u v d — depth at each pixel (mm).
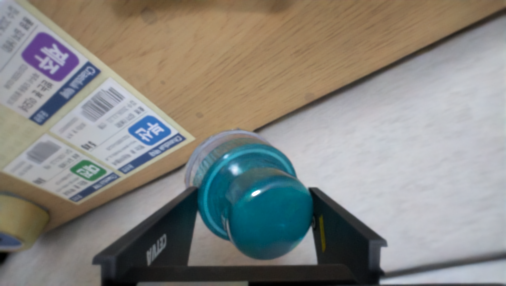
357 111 250
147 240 68
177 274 56
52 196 396
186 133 296
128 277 54
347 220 78
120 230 371
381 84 254
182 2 197
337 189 209
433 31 212
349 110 257
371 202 186
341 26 210
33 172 349
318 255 112
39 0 197
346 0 196
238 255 225
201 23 209
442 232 151
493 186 150
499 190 148
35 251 516
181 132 295
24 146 314
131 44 221
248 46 223
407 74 242
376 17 204
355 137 232
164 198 355
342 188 207
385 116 227
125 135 298
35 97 260
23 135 300
